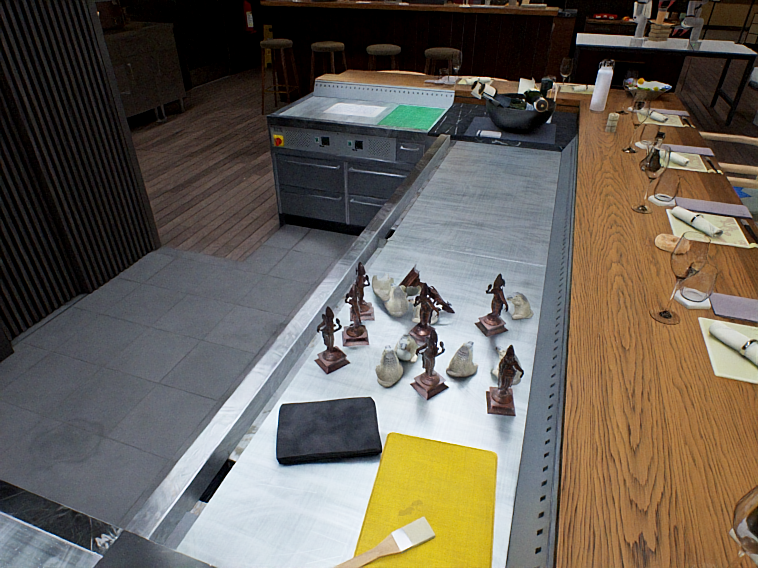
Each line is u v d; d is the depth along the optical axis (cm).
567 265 139.2
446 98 310.6
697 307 127.4
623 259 139.6
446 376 115.3
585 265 136.9
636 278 131.5
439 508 87.6
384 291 138.2
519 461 96.1
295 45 556.0
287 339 122.4
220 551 81.6
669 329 120.9
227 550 81.7
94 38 237.6
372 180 288.1
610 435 88.9
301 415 102.5
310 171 298.7
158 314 250.7
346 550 81.8
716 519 80.3
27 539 80.6
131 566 77.1
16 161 219.8
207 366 219.4
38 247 237.0
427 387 109.3
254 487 91.4
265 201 363.3
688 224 164.6
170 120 537.0
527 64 488.8
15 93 207.5
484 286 146.1
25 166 225.2
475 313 135.3
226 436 98.6
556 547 72.9
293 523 85.7
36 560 77.8
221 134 495.5
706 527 79.2
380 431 102.1
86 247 256.4
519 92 278.3
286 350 119.0
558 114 290.4
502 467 95.0
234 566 79.6
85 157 245.5
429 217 183.7
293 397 109.9
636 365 103.9
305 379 114.5
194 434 188.5
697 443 92.8
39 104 219.8
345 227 319.0
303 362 124.3
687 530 78.8
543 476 86.1
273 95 628.5
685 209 166.2
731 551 75.9
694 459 89.9
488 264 156.3
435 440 99.8
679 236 157.7
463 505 88.0
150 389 207.8
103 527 82.2
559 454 86.1
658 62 601.2
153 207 355.0
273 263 291.5
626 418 92.1
